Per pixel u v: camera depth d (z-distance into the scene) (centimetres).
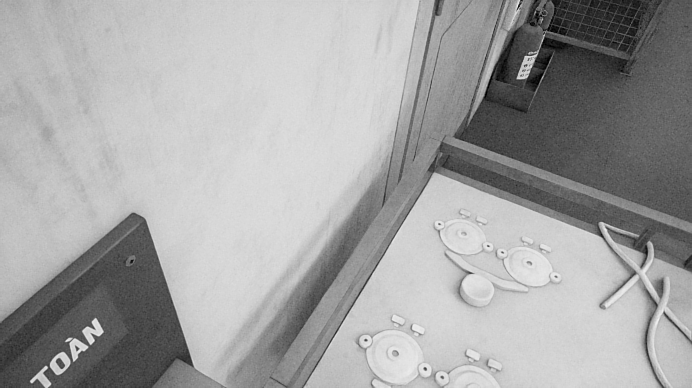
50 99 33.8
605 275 98.7
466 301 91.8
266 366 101.3
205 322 68.1
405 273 95.6
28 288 38.4
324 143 82.4
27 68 31.5
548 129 254.6
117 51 37.2
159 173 46.9
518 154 238.7
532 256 99.7
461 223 104.8
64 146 36.2
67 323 41.3
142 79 40.5
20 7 29.7
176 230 53.2
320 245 102.7
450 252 99.6
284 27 57.0
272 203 72.8
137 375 54.5
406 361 82.1
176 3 40.6
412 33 103.5
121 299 46.6
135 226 44.4
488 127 252.4
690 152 248.8
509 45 273.2
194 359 69.5
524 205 111.5
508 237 104.0
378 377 80.5
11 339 36.8
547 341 87.5
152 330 53.6
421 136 154.7
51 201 37.1
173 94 44.5
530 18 265.5
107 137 39.5
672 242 205.2
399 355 82.4
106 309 45.1
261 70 56.1
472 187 114.0
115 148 40.7
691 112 274.2
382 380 80.2
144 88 41.0
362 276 94.8
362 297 91.1
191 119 48.1
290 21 57.7
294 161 74.1
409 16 97.2
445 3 119.1
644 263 100.9
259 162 64.2
